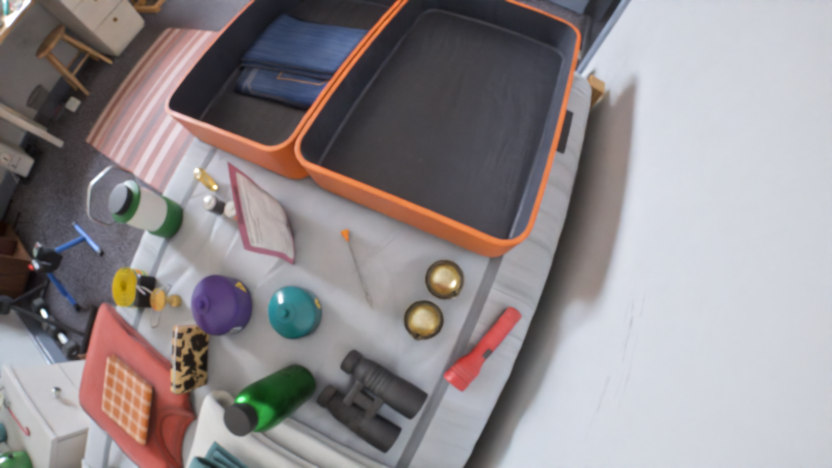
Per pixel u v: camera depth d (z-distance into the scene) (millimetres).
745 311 166
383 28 489
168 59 1276
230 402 413
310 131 446
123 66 1292
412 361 487
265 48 568
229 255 515
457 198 496
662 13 438
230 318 433
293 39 578
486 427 616
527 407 493
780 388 109
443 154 515
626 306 355
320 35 580
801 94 133
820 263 106
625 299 364
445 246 529
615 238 455
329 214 537
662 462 177
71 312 947
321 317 496
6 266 752
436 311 461
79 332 878
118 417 394
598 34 1378
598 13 1365
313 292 507
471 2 554
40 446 354
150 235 517
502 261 526
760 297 154
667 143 367
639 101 494
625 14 673
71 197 1081
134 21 1265
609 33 799
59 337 856
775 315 135
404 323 456
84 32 1049
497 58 570
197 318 419
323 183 471
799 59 131
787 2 134
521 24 558
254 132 558
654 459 188
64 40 975
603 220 523
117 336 441
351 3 651
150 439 409
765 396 118
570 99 610
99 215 1064
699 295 230
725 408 147
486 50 575
